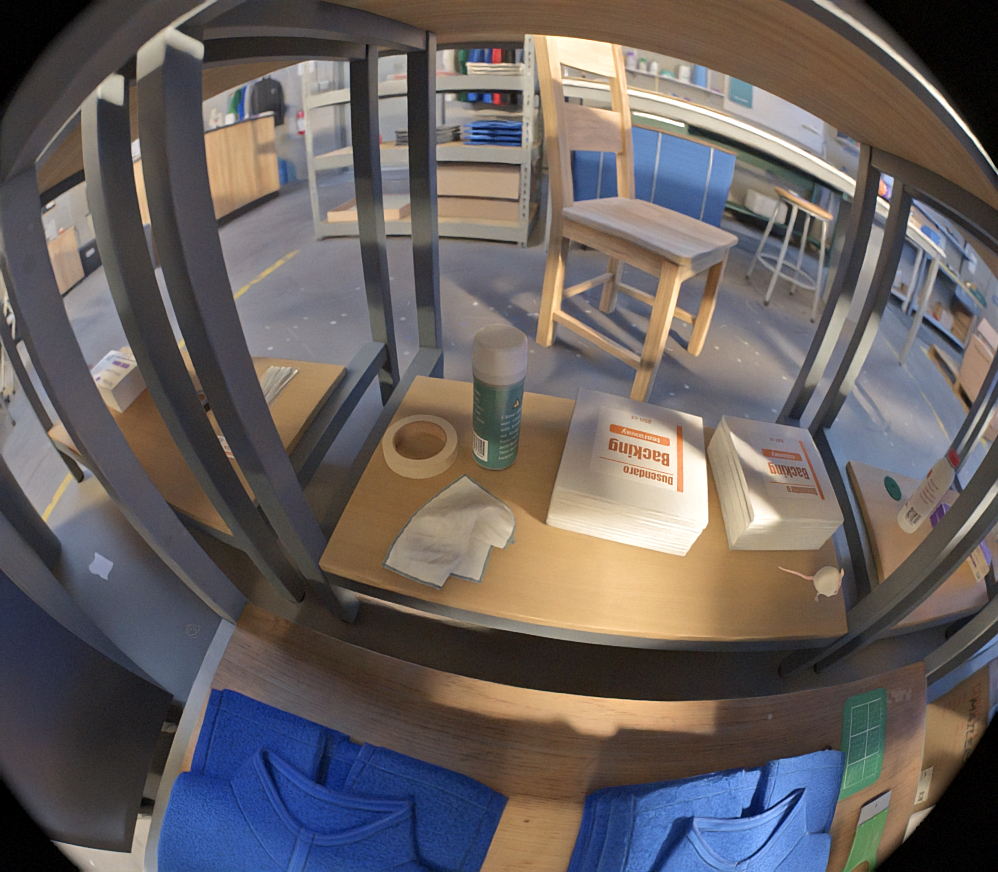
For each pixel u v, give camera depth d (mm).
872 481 598
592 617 470
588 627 464
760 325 1495
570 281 1619
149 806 278
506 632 671
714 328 1424
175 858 116
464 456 653
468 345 1263
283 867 158
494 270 1673
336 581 544
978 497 166
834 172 1007
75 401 200
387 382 989
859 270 482
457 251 1836
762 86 357
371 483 614
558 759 346
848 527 575
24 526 513
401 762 264
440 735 369
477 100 2857
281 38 278
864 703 290
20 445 938
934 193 175
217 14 102
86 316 1810
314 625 663
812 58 138
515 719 383
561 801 307
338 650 435
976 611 295
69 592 591
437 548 537
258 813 199
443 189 1824
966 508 188
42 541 580
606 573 513
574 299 1502
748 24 146
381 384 998
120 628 575
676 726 358
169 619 621
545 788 321
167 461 631
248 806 202
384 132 3614
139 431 687
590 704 392
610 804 247
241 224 2656
